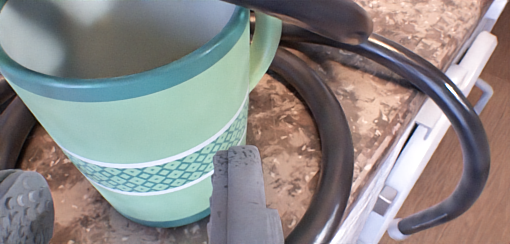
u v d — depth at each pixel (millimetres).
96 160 139
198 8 177
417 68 245
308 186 210
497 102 1466
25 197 93
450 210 326
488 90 833
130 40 193
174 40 197
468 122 252
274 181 212
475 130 255
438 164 1290
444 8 314
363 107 246
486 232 1139
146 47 199
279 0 121
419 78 246
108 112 115
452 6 315
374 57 253
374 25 300
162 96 116
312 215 181
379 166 239
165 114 122
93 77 189
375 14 309
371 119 240
